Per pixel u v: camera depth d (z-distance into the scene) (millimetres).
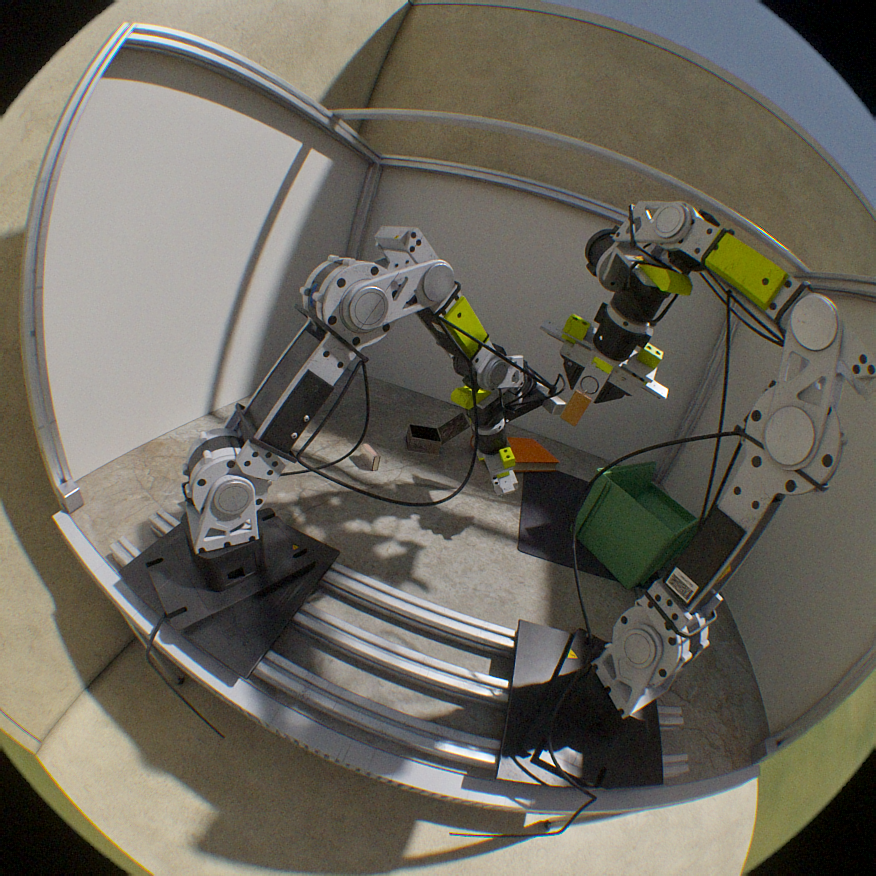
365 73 819
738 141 616
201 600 302
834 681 150
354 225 1018
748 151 617
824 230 585
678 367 954
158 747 467
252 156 512
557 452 1077
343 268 273
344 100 836
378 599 408
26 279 181
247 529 327
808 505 408
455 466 831
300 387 294
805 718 153
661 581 247
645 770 215
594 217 858
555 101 803
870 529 218
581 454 1119
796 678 249
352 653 344
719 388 868
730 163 681
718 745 242
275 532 436
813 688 192
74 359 340
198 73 257
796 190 583
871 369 88
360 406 999
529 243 947
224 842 279
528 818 572
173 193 394
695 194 490
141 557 318
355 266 273
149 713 550
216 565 304
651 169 501
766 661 349
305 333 324
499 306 1050
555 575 566
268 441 297
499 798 218
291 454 331
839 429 119
